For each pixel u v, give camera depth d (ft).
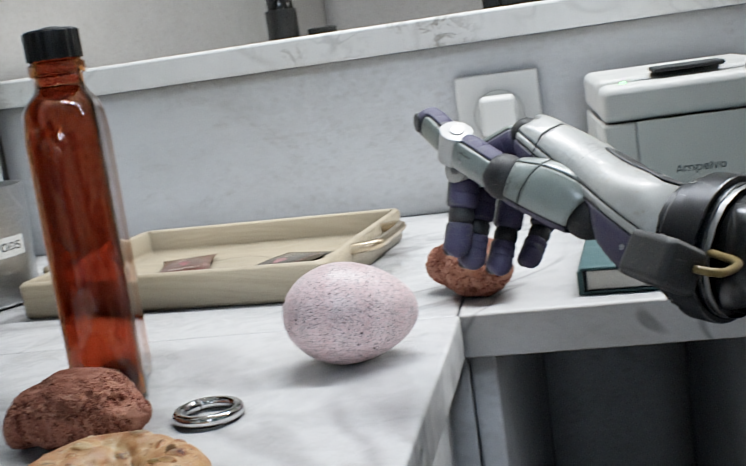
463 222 1.772
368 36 3.441
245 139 3.662
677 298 1.463
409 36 3.414
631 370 4.190
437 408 1.797
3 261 2.959
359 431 1.624
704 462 3.818
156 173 3.752
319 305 1.889
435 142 1.736
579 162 1.583
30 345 2.507
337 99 3.569
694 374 3.851
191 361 2.162
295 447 1.595
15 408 1.733
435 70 3.484
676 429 4.200
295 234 3.276
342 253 2.636
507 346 2.214
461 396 2.359
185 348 2.272
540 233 1.840
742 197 1.433
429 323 2.190
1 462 1.717
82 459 1.439
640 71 2.932
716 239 1.413
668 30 3.314
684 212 1.435
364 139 3.577
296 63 3.506
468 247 1.775
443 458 2.116
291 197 3.669
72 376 1.718
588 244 2.448
